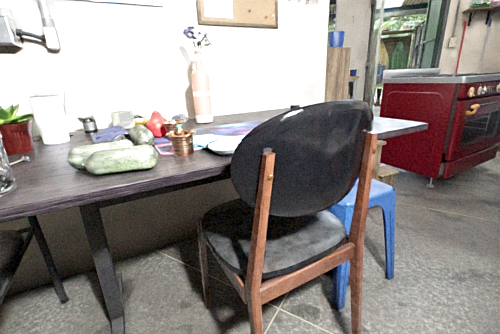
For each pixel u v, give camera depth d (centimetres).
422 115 194.1
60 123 84.4
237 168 50.4
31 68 98.8
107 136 80.2
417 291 108.5
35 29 96.4
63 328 99.0
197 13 120.3
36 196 44.9
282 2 139.6
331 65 175.3
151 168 56.6
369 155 62.9
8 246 78.3
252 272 57.1
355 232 74.2
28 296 114.9
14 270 75.0
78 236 122.4
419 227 152.4
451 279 113.9
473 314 97.4
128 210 130.2
